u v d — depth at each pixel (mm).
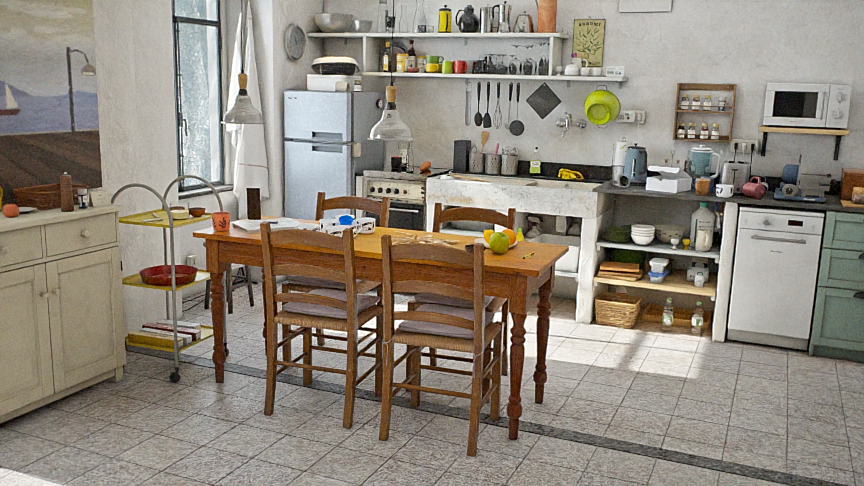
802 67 4974
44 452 3271
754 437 3585
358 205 4458
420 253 3236
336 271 3477
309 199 5853
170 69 4787
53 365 3629
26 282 3459
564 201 5137
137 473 3119
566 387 4123
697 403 3957
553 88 5628
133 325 4625
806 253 4604
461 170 5878
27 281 3458
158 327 4281
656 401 3968
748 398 4038
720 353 4716
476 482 3116
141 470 3144
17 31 3709
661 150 5404
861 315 4543
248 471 3157
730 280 4829
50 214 3580
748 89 5121
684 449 3448
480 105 5867
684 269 5459
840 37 4864
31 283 3485
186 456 3269
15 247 3384
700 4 5149
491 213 4153
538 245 3780
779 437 3591
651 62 5332
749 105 5134
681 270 5427
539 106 5554
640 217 5537
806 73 4971
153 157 4734
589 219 5104
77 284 3709
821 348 4706
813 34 4920
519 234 5433
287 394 3937
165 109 4784
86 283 3757
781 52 5008
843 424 3751
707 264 5279
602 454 3381
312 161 5785
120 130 4386
